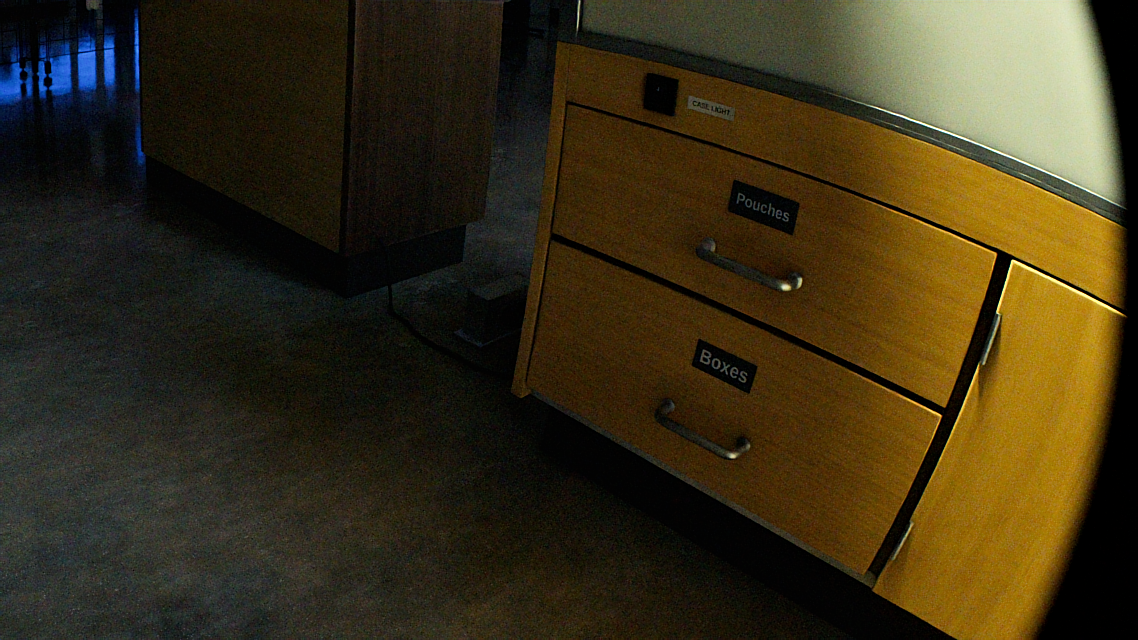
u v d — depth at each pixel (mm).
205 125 1585
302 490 853
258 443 936
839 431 530
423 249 1401
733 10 558
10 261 1440
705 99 600
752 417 610
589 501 819
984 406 399
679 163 638
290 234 1423
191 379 1071
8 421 952
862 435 509
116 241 1546
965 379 427
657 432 709
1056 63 307
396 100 1237
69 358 1111
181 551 753
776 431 589
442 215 1396
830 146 504
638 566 711
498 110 2896
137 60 3906
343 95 1198
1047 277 340
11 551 731
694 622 624
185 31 1578
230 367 1105
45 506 804
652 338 700
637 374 722
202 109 1582
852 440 518
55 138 2346
